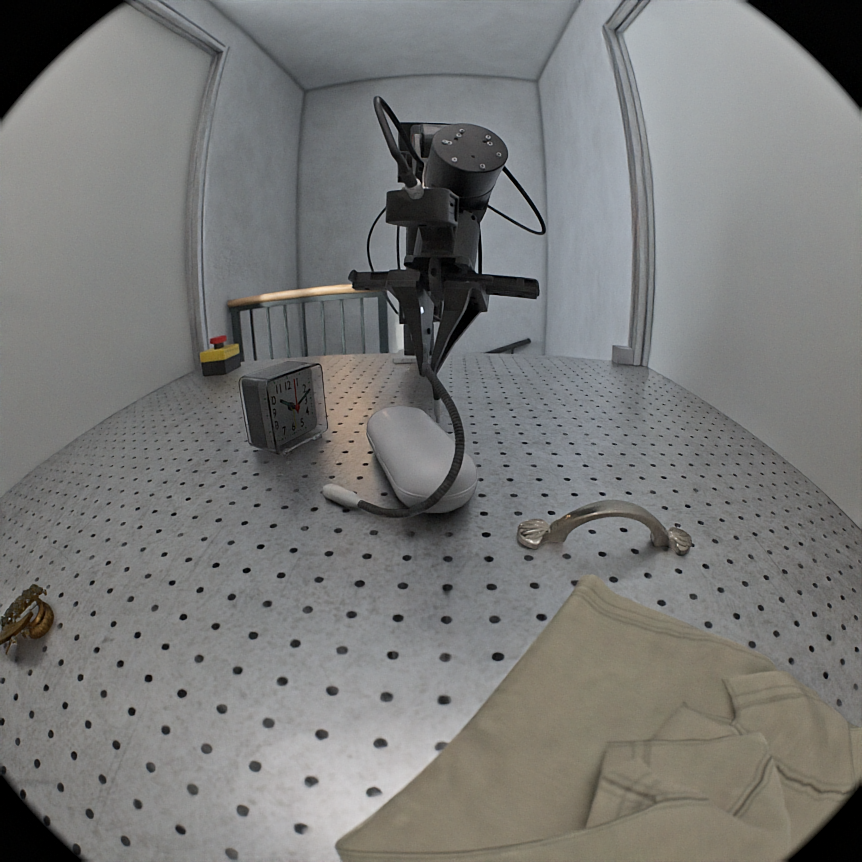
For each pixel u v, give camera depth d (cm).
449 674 15.8
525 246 234.2
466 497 27.2
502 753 11.4
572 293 192.1
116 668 12.5
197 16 43.6
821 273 22.2
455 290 29.5
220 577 21.0
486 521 27.3
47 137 14.7
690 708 11.5
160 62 27.8
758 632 14.4
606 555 23.1
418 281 30.6
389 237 235.1
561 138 162.7
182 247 66.8
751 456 35.4
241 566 22.2
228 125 115.1
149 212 51.3
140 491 29.8
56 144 17.6
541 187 214.5
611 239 131.3
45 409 34.9
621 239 122.1
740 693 10.3
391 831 8.1
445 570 22.7
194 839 5.6
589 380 63.0
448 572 22.5
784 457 34.4
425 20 102.1
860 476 19.6
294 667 15.7
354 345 267.8
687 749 9.0
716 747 8.3
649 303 70.8
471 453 37.3
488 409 48.7
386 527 26.7
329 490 29.2
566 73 122.1
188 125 50.6
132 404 58.0
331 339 266.2
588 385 60.0
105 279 44.7
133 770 7.4
